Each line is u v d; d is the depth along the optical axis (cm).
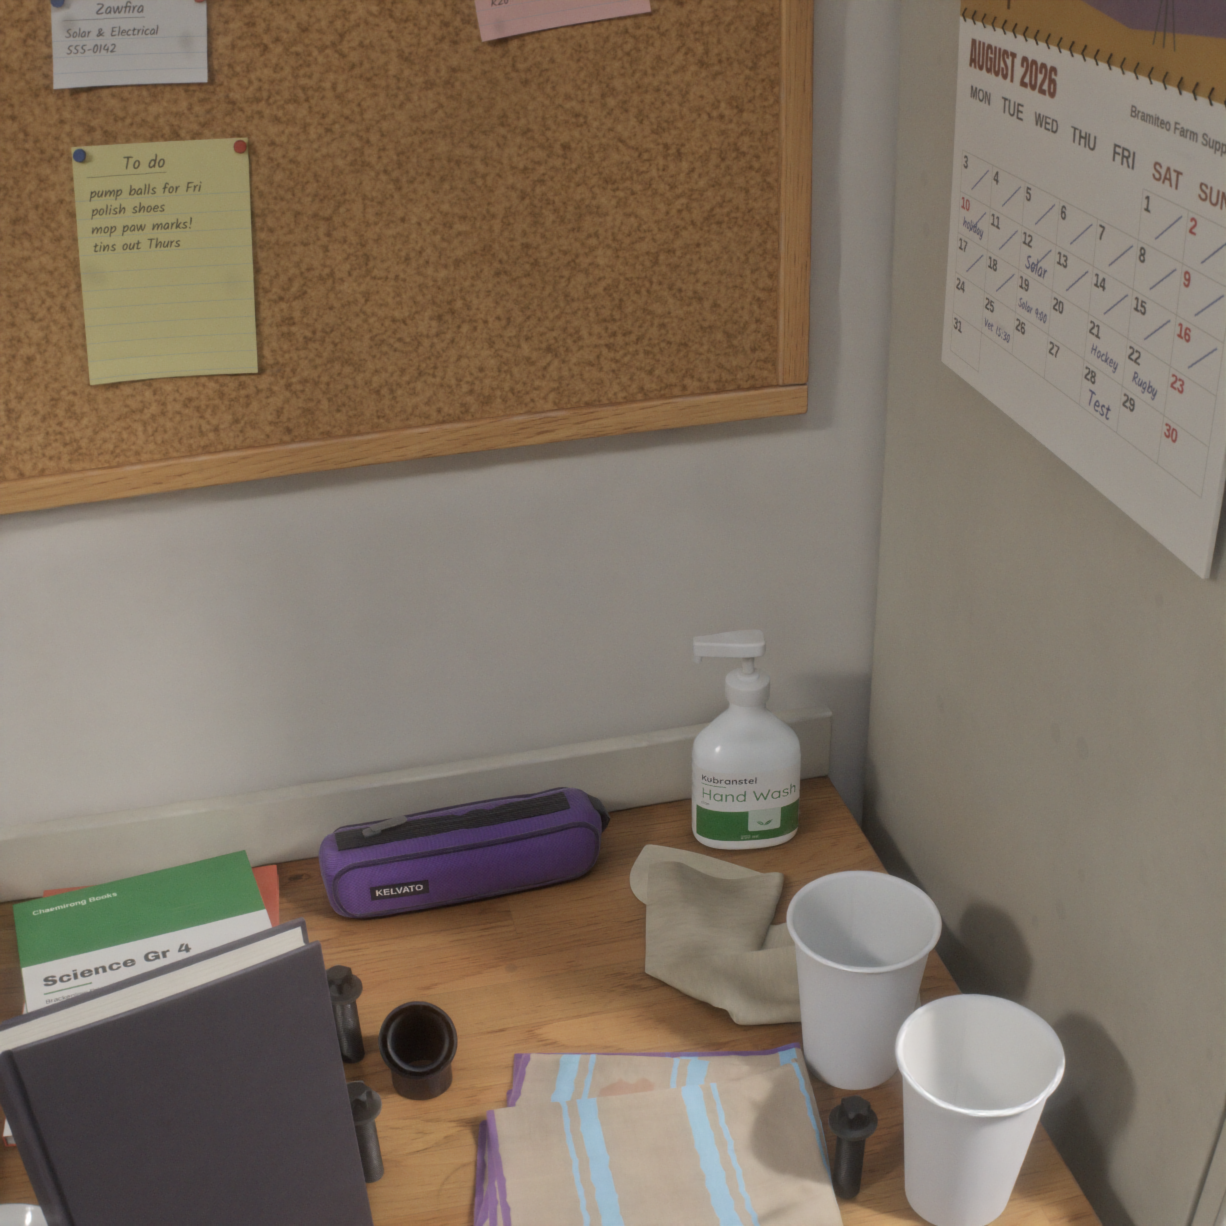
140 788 110.6
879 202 102.4
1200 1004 76.0
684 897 106.0
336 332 96.9
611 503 108.5
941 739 106.7
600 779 115.8
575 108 93.6
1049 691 89.4
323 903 109.0
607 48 92.2
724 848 112.7
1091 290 75.9
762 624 116.0
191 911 104.3
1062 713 88.1
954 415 97.2
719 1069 92.6
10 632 102.7
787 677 118.8
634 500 108.8
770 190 98.9
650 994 100.0
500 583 109.5
